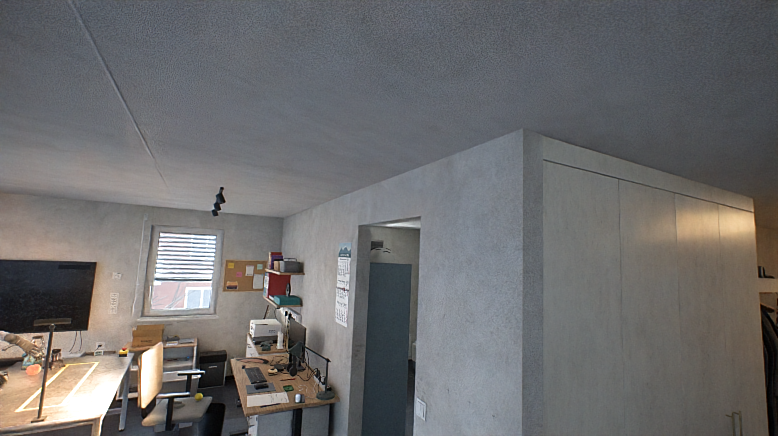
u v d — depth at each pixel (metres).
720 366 2.133
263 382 3.056
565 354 1.470
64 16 0.859
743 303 2.360
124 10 0.828
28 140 1.927
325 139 1.692
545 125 1.403
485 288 1.553
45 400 2.460
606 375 1.592
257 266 5.334
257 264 5.336
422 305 1.970
